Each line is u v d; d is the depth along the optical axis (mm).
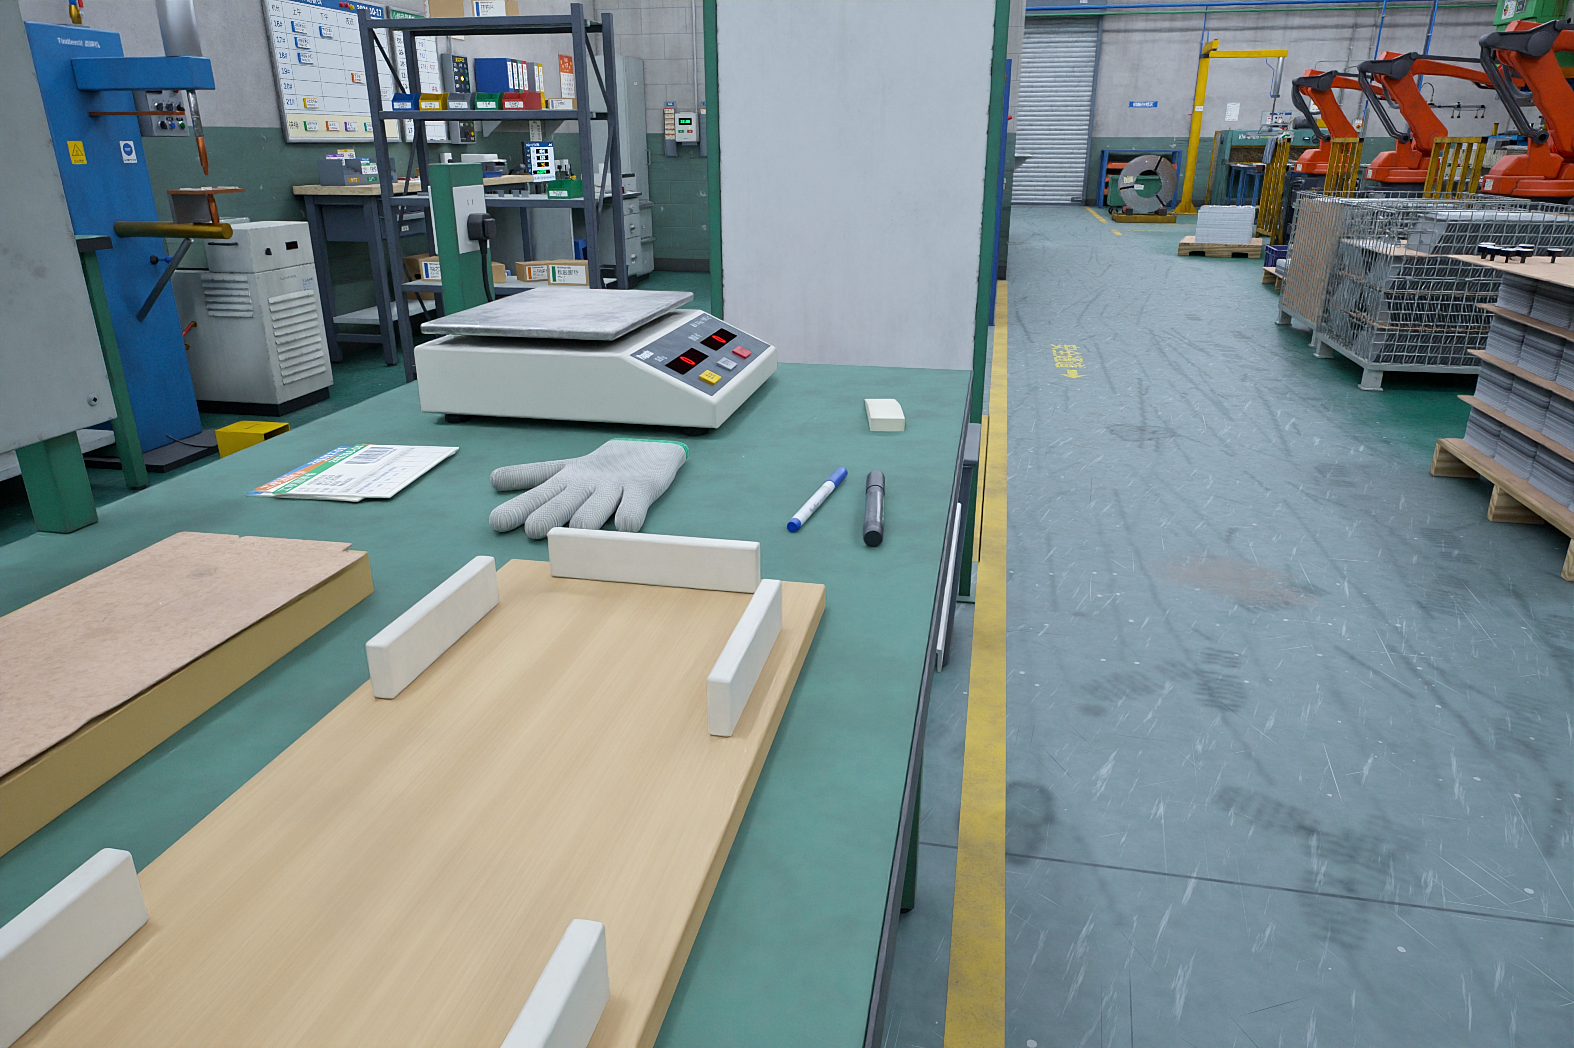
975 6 2222
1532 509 3003
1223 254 10587
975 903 1617
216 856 408
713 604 630
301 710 547
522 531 798
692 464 963
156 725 513
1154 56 17953
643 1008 337
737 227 2488
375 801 442
